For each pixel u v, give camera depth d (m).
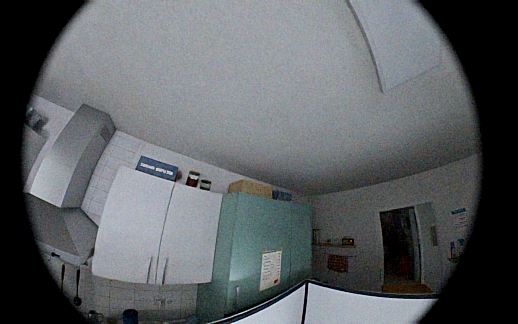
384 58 0.246
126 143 0.840
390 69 0.268
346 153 0.879
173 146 1.023
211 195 0.917
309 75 0.410
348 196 1.888
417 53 0.173
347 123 0.600
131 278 0.406
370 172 1.167
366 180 1.421
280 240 0.881
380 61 0.261
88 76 0.333
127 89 0.467
